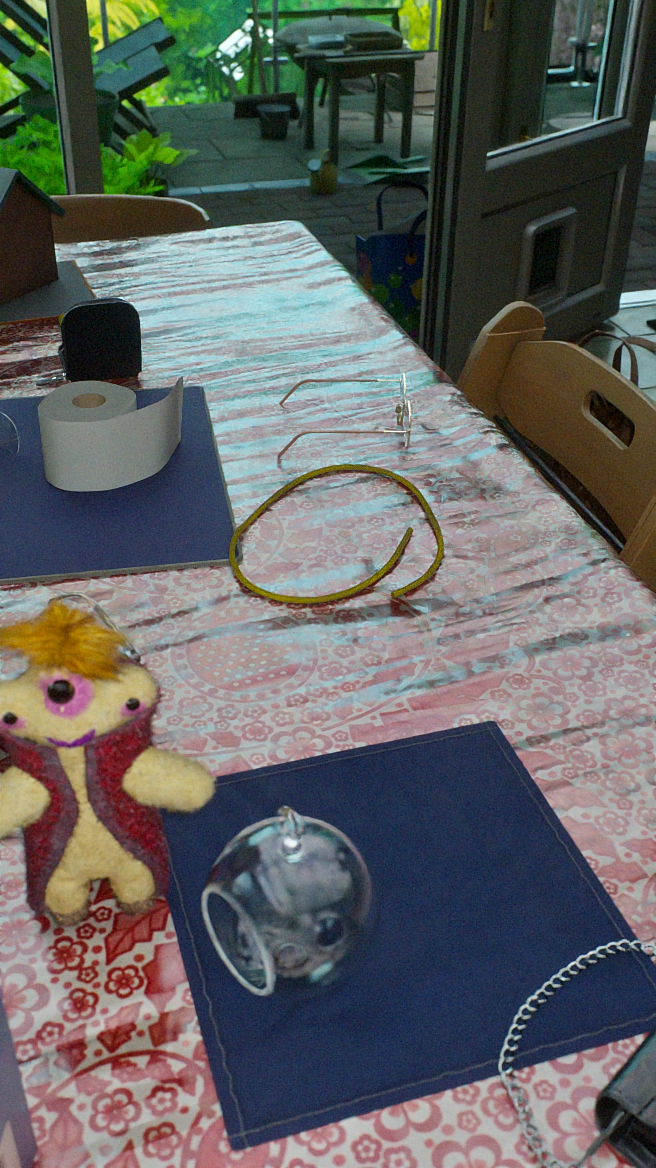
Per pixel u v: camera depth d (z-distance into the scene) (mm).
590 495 2247
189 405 1270
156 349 1405
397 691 876
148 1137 584
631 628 941
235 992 654
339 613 958
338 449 1197
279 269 1646
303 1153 578
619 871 732
